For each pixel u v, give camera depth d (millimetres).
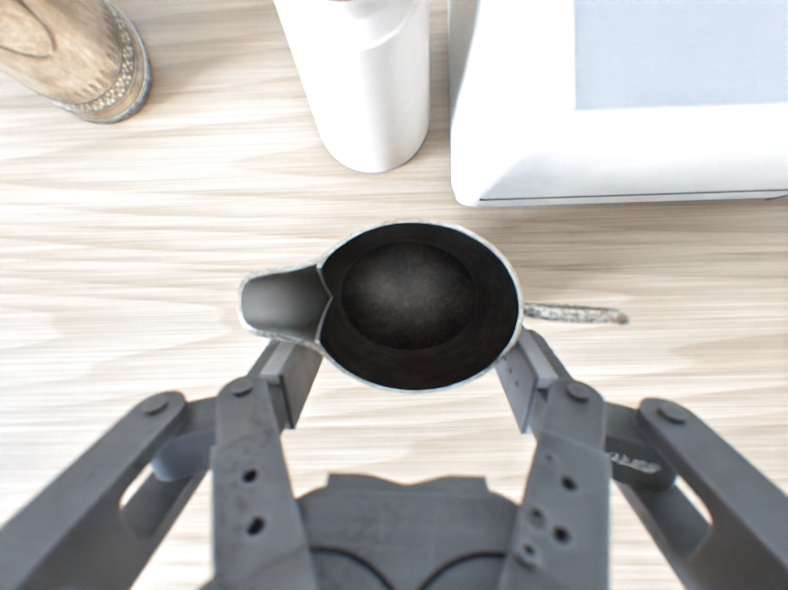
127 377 179
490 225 172
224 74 173
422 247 171
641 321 172
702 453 61
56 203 177
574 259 172
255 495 50
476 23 101
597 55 81
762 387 172
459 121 133
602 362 173
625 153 94
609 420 75
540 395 83
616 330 173
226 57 172
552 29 81
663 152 94
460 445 176
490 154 101
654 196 145
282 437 178
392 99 116
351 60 94
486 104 93
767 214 169
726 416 173
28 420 181
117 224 176
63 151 176
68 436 181
